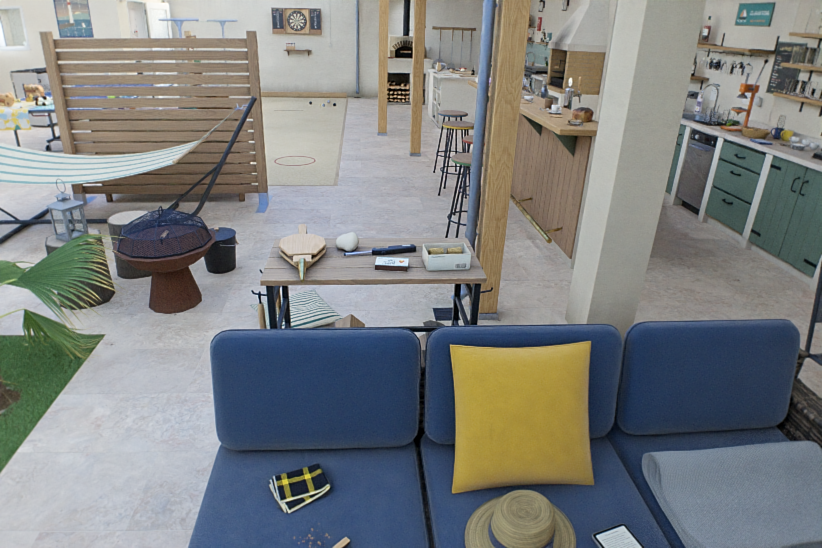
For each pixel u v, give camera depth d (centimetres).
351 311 339.8
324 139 827.9
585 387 158.5
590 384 168.9
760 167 439.1
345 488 155.5
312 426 163.4
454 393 165.4
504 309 348.2
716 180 497.5
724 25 560.1
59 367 275.5
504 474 153.0
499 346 163.7
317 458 166.1
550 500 153.3
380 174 646.1
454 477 155.4
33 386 260.8
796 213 401.2
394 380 162.7
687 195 546.4
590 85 865.2
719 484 153.6
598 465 166.5
